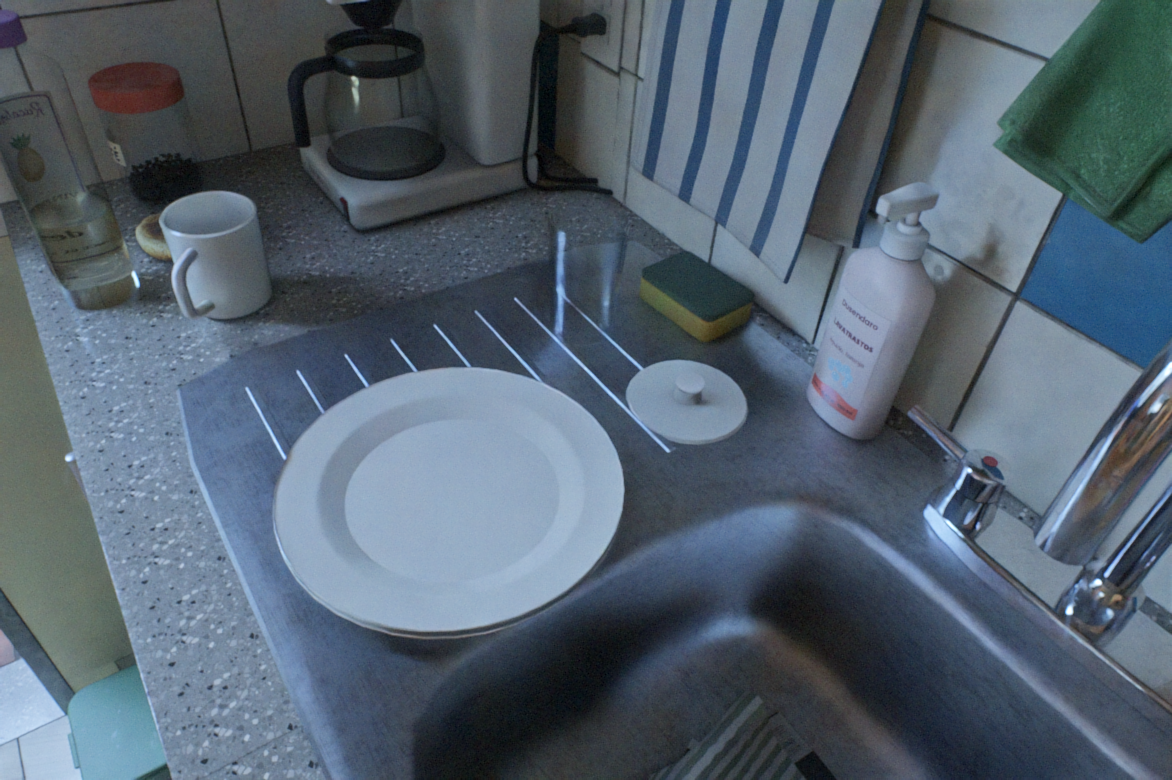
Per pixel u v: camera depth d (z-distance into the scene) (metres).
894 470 0.651
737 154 0.677
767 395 0.710
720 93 0.666
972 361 0.631
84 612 1.277
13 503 1.102
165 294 0.780
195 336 0.736
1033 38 0.514
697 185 0.728
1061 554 0.311
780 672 0.694
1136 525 0.487
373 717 0.479
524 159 0.928
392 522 0.571
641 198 0.920
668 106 0.718
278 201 0.919
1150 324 0.514
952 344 0.641
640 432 0.668
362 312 0.776
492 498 0.592
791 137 0.620
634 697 0.665
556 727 0.635
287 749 0.467
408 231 0.887
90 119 0.889
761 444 0.665
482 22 0.815
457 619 0.501
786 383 0.723
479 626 0.495
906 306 0.583
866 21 0.532
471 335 0.750
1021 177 0.551
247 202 0.743
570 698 0.634
